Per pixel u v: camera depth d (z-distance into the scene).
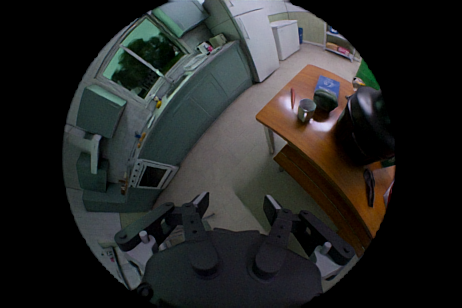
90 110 0.388
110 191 1.212
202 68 0.883
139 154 1.107
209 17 0.486
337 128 0.262
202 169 1.593
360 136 0.136
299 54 1.198
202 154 1.679
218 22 0.556
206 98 1.274
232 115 1.586
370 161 0.128
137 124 1.245
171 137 1.355
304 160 0.579
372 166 0.154
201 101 1.257
